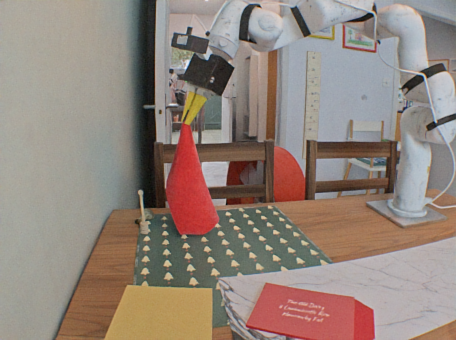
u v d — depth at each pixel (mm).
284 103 2335
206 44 580
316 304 440
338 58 2338
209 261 587
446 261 533
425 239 645
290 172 1664
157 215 808
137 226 735
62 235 479
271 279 523
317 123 2425
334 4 611
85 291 462
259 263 582
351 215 815
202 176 702
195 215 685
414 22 611
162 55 1254
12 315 273
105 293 464
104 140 839
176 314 323
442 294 430
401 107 5585
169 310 329
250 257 604
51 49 429
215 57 620
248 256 608
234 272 550
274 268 563
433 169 1597
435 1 2369
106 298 451
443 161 1522
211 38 628
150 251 617
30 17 338
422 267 524
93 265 545
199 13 4548
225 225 756
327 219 792
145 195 1901
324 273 537
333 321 398
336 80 2380
